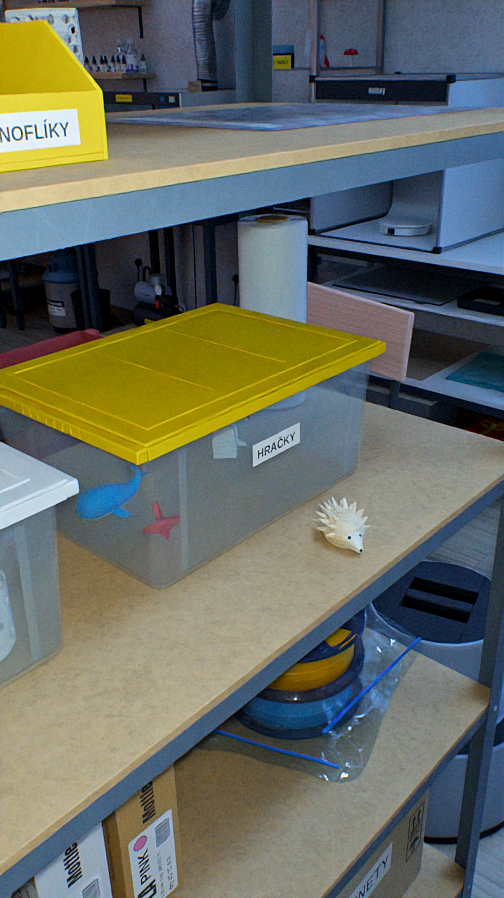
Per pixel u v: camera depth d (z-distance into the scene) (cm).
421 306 263.8
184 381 76.2
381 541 79.6
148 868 82.3
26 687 61.9
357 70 311.0
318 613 69.5
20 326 439.0
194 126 69.4
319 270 355.8
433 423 104.9
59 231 39.2
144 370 79.1
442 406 298.9
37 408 71.9
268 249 99.8
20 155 43.6
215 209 46.6
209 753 104.7
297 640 67.5
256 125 67.6
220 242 390.3
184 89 355.0
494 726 116.1
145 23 375.4
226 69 352.9
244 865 90.1
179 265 415.3
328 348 84.0
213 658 64.5
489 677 114.1
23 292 448.2
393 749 104.7
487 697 112.9
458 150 65.0
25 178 40.6
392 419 106.3
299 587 73.0
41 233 38.5
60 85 48.1
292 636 66.8
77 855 73.1
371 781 100.2
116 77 370.3
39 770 54.6
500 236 275.4
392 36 296.9
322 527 79.0
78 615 69.9
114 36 391.5
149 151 51.5
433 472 92.6
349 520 77.9
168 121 73.9
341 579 74.0
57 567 76.6
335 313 181.9
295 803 97.4
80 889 74.8
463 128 64.7
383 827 94.7
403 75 278.7
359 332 176.8
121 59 382.6
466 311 257.7
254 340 86.9
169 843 83.8
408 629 142.2
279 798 98.1
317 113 78.4
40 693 61.3
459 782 143.6
